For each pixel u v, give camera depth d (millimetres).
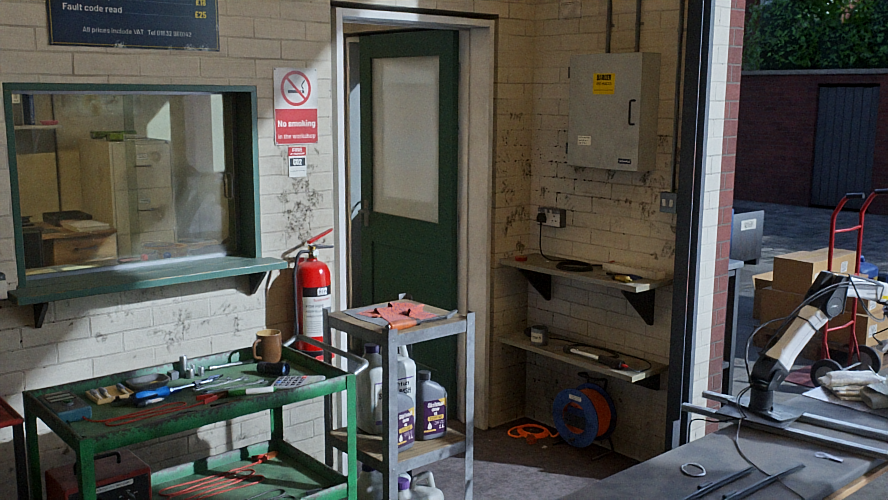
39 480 2526
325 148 3619
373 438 2998
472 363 2959
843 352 5856
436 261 4559
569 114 4027
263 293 3522
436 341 4630
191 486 2738
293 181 3542
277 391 2474
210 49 3234
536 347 4173
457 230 4901
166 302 3260
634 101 3741
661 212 3858
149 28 3078
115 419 2357
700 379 3861
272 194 3488
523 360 4583
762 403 2530
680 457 2296
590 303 4223
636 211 3959
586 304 4243
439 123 4400
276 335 2853
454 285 4481
